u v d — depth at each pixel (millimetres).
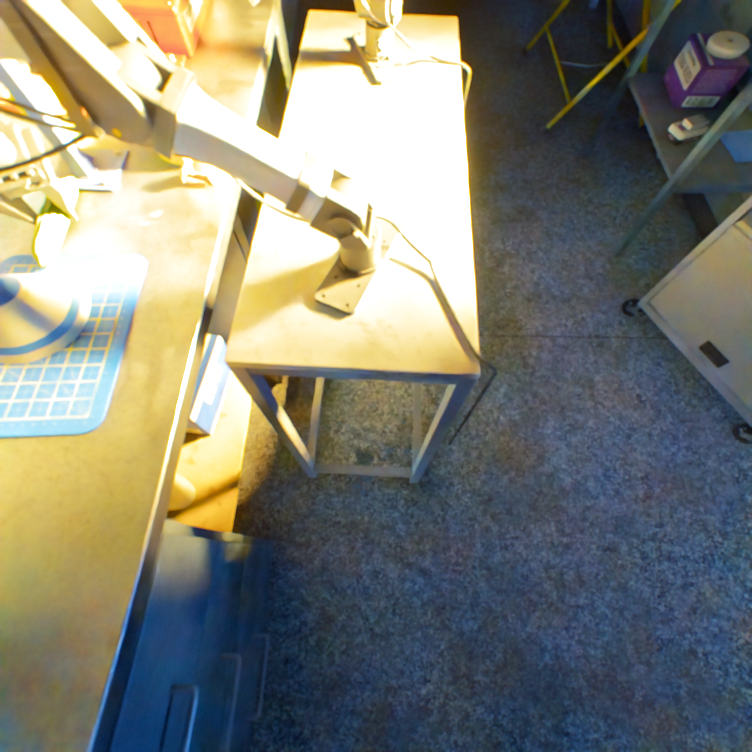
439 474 1386
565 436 1453
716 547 1301
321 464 1263
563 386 1541
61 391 536
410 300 623
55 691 401
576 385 1544
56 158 738
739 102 1242
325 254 661
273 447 1418
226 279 960
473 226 1900
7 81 577
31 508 474
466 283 639
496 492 1363
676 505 1354
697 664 1166
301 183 488
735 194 1731
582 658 1163
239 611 821
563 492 1366
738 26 1773
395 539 1293
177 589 558
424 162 765
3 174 557
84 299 592
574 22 2714
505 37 2634
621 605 1223
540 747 1079
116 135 437
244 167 482
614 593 1236
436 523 1316
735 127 1625
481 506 1342
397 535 1298
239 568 816
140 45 425
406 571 1252
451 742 1078
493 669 1147
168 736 549
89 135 432
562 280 1767
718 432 1470
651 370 1577
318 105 838
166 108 415
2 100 437
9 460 498
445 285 637
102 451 504
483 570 1257
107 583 440
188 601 592
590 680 1142
